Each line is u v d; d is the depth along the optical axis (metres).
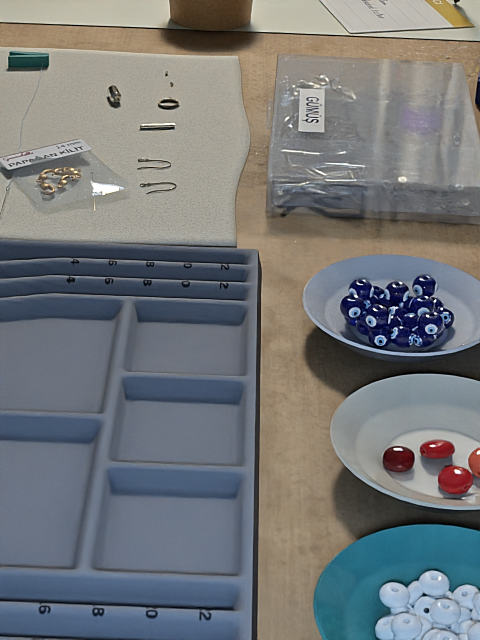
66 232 0.805
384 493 0.585
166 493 0.601
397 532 0.563
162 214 0.828
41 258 0.771
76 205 0.835
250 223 0.824
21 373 0.675
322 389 0.680
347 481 0.619
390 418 0.647
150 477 0.603
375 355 0.683
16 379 0.671
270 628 0.540
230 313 0.723
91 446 0.627
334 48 1.075
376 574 0.554
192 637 0.528
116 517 0.587
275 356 0.703
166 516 0.588
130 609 0.529
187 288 0.739
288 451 0.636
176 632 0.528
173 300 0.723
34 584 0.544
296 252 0.796
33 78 1.001
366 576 0.551
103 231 0.808
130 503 0.595
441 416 0.651
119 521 0.584
